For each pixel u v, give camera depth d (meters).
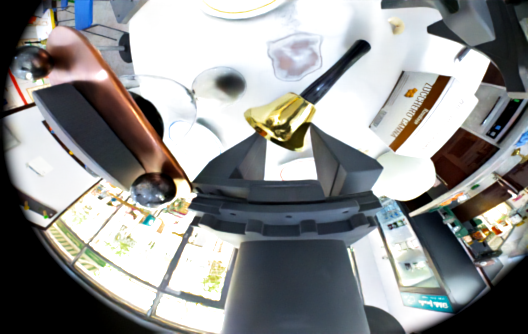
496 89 0.350
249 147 0.078
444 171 0.686
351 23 0.101
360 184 0.054
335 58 0.125
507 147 0.262
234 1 0.085
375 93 0.145
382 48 0.113
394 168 0.154
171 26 0.100
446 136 0.098
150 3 0.076
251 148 0.078
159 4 0.080
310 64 0.130
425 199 0.957
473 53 0.088
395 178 0.145
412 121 0.102
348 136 0.185
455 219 0.495
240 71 0.137
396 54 0.114
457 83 0.065
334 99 0.153
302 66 0.132
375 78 0.134
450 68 0.110
